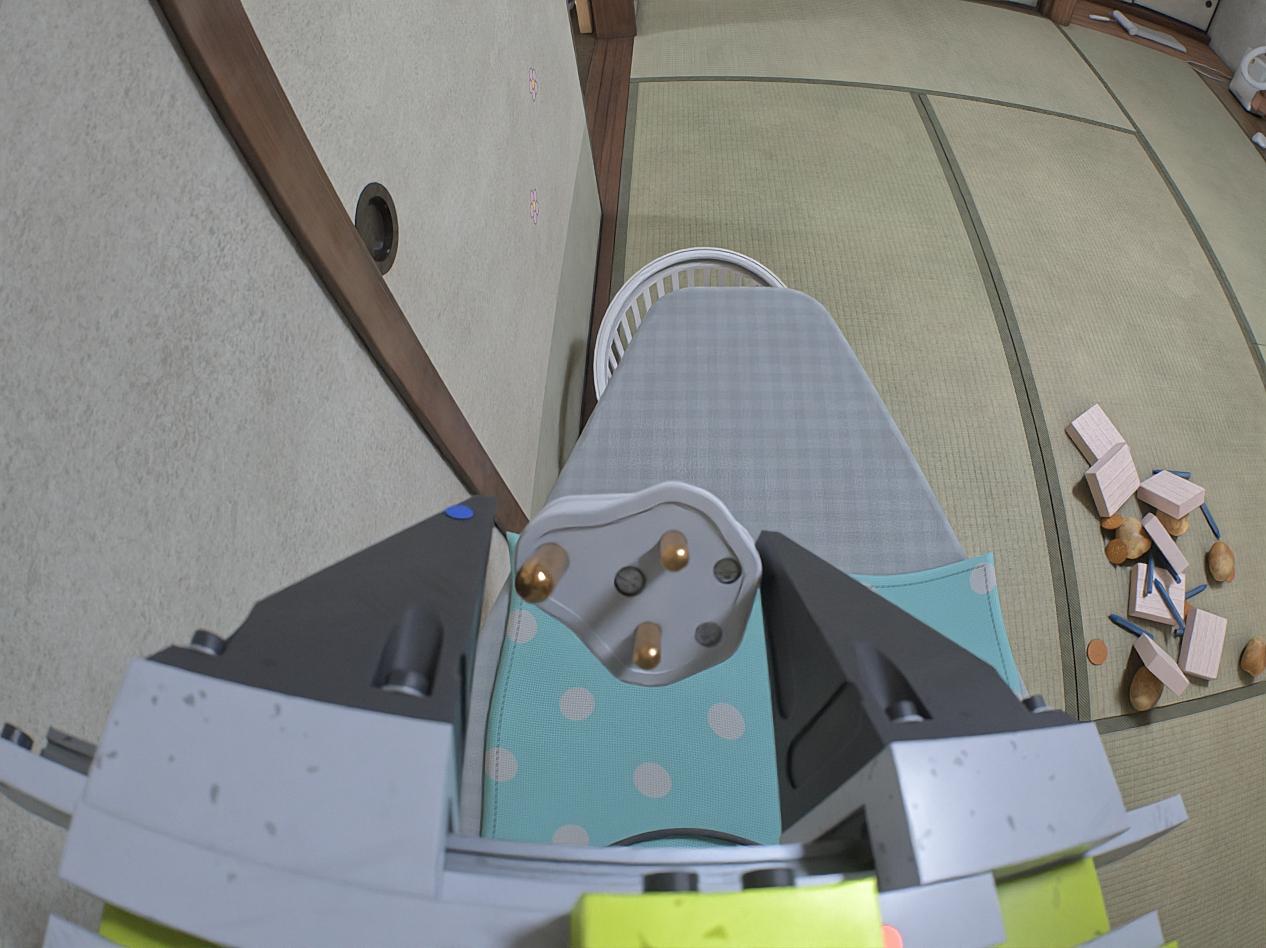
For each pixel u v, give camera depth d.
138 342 0.181
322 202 0.286
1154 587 1.006
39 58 0.107
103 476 0.166
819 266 1.421
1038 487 1.156
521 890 0.064
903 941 0.056
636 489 0.350
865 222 1.475
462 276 0.612
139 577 0.182
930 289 1.377
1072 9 1.913
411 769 0.063
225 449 0.236
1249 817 0.789
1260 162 1.625
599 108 1.748
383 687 0.073
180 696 0.060
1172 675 0.862
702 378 0.377
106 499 0.168
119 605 0.171
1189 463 1.141
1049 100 1.718
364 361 0.360
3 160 0.106
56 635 0.140
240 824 0.052
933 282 1.385
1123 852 0.084
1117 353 1.274
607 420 0.369
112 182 0.156
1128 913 0.772
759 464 0.351
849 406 0.362
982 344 1.306
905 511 0.333
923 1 2.034
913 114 1.669
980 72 1.785
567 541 0.130
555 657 0.314
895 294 1.376
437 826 0.059
